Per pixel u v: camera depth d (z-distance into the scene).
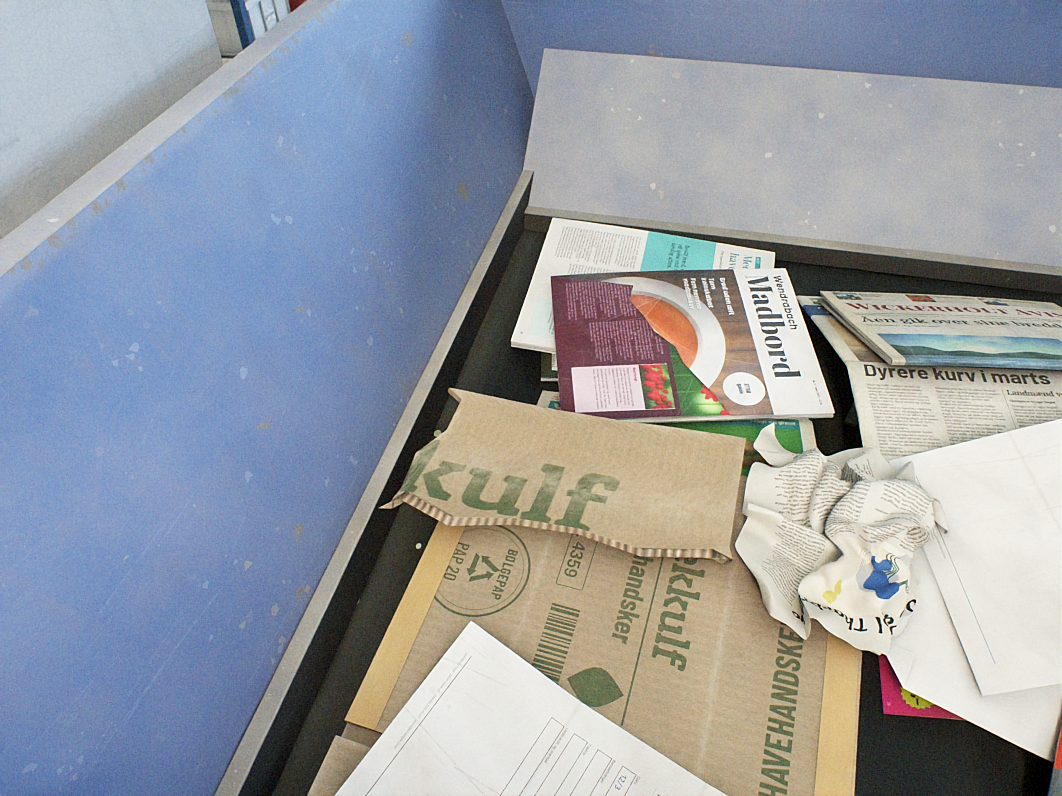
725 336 0.852
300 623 0.607
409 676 0.589
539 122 1.109
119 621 0.485
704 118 1.071
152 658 0.500
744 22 1.084
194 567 0.537
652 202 1.071
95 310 0.506
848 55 1.072
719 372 0.823
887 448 0.721
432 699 0.557
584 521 0.648
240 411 0.595
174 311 0.558
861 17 1.051
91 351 0.499
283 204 0.674
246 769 0.530
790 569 0.618
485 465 0.704
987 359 0.751
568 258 0.947
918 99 1.027
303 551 0.627
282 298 0.654
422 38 0.927
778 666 0.577
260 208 0.649
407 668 0.593
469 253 0.938
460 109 0.979
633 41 1.125
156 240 0.555
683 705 0.564
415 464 0.704
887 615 0.593
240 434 0.591
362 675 0.638
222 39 3.267
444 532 0.671
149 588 0.506
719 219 1.054
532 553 0.654
